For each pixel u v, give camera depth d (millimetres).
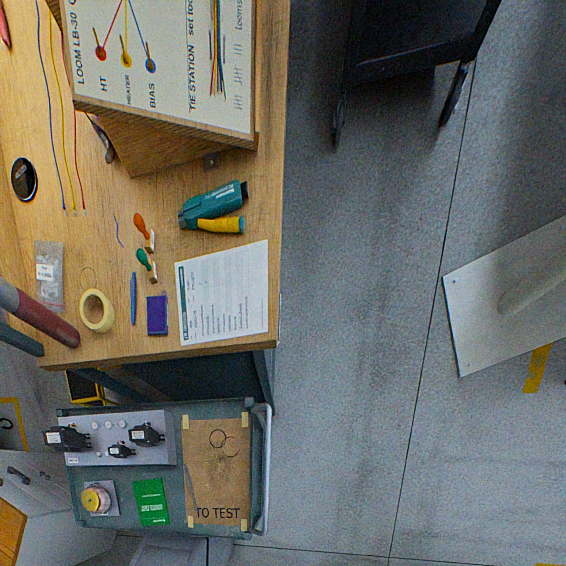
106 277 622
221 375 934
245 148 497
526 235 1019
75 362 702
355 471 1408
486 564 1368
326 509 1500
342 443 1388
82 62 407
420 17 832
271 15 443
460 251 1085
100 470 864
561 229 989
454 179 1036
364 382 1291
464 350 1155
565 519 1235
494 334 1117
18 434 1911
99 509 835
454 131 1003
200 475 779
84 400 1177
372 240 1145
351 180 1111
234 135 459
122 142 494
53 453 1877
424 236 1101
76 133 560
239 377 951
